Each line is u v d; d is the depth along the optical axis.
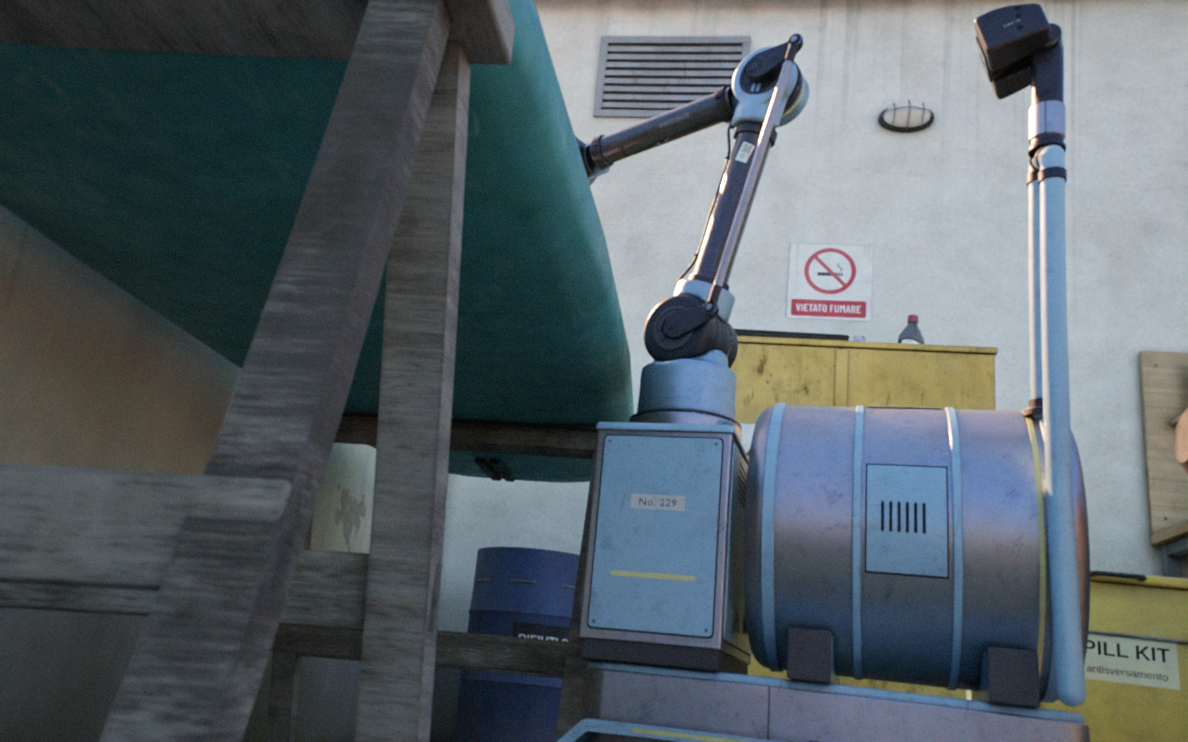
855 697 1.495
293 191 1.236
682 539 1.603
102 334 1.759
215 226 1.360
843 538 1.531
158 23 0.863
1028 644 1.489
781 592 1.560
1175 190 3.875
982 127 4.034
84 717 1.786
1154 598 3.033
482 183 1.184
